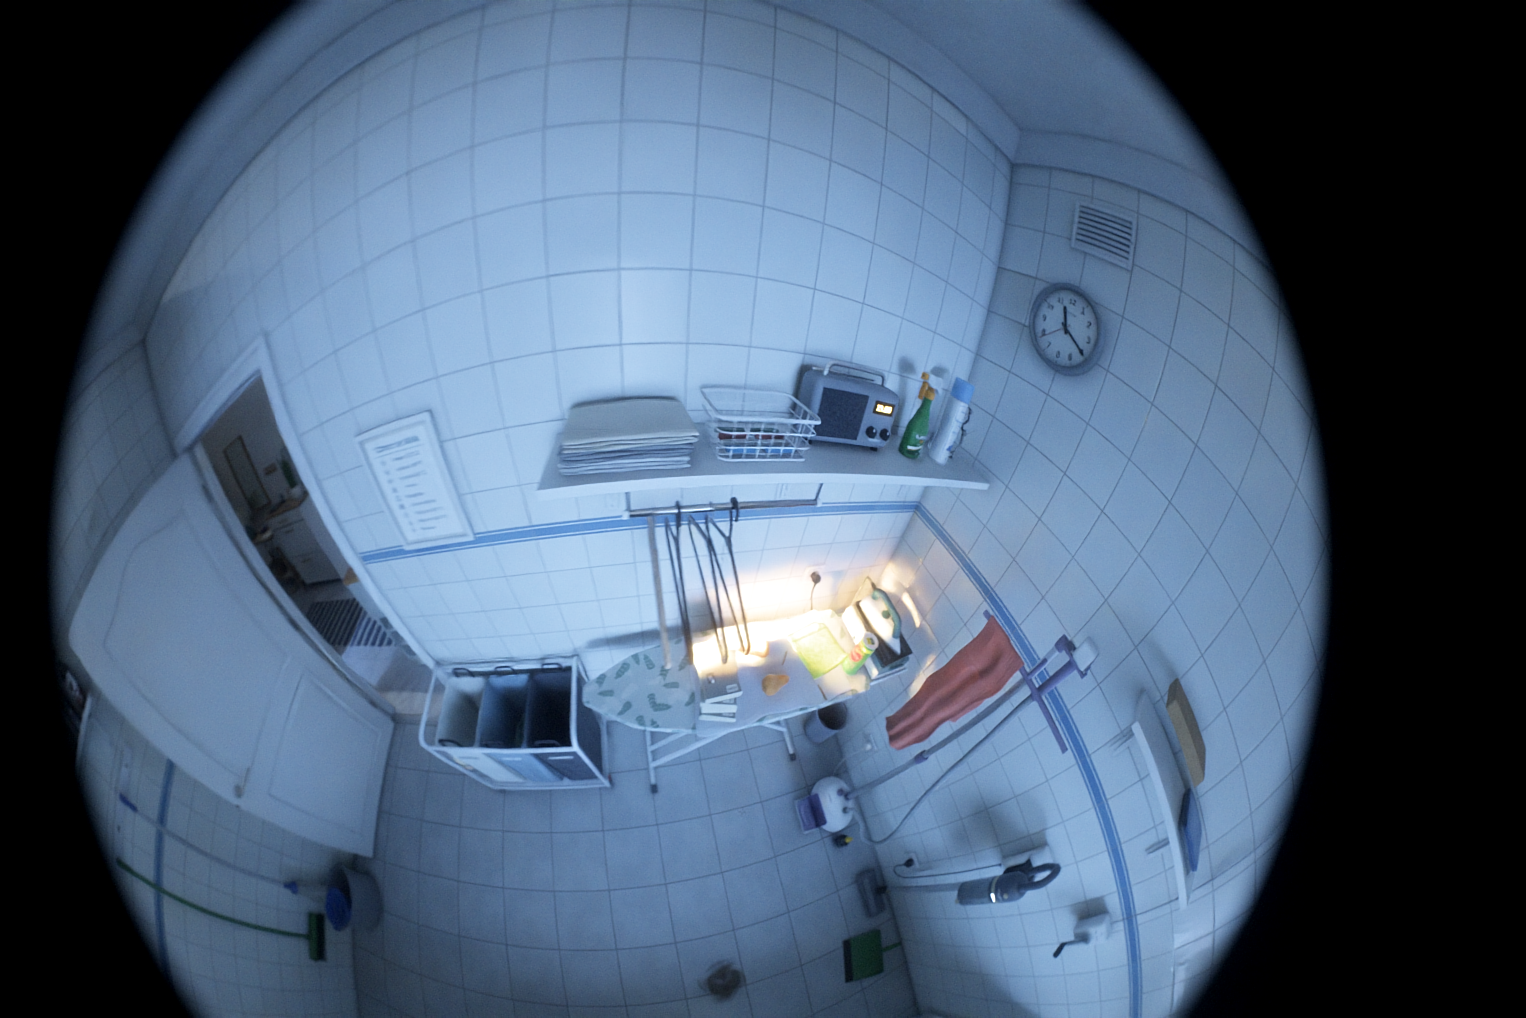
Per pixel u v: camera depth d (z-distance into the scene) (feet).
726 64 0.679
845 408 2.090
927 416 2.181
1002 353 1.903
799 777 5.280
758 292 1.855
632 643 4.280
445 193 0.928
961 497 2.854
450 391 1.829
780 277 1.790
